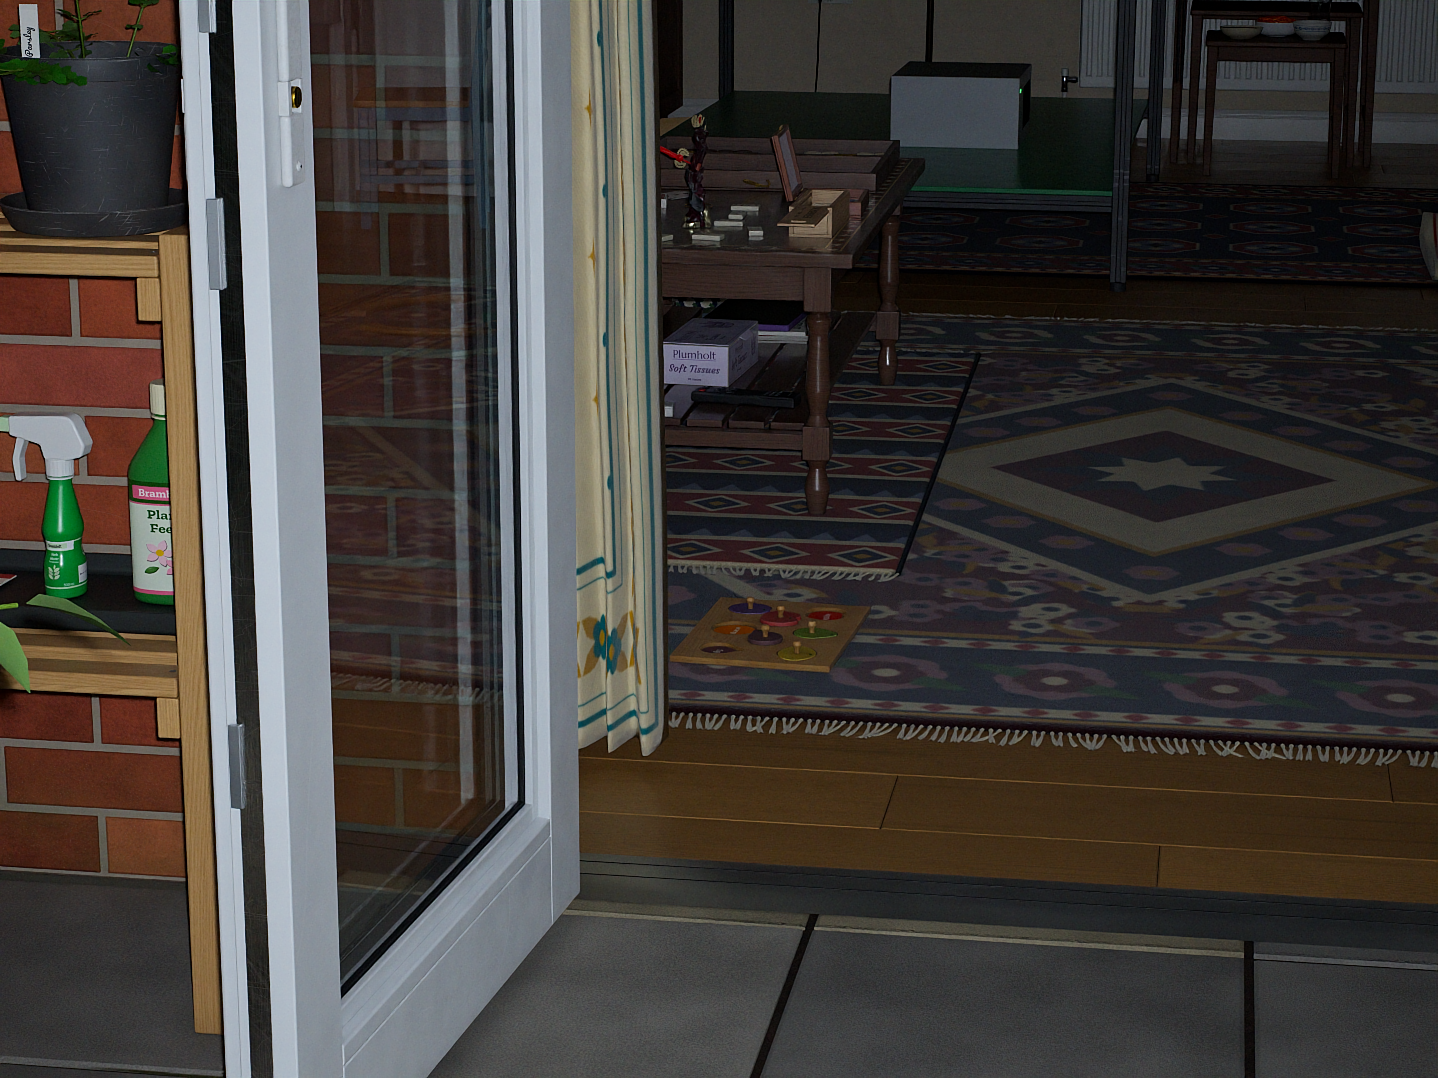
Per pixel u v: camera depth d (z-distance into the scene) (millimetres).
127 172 2866
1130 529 4812
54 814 3343
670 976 3085
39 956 3137
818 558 4608
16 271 2780
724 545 4682
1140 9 9528
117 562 3202
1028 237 7657
